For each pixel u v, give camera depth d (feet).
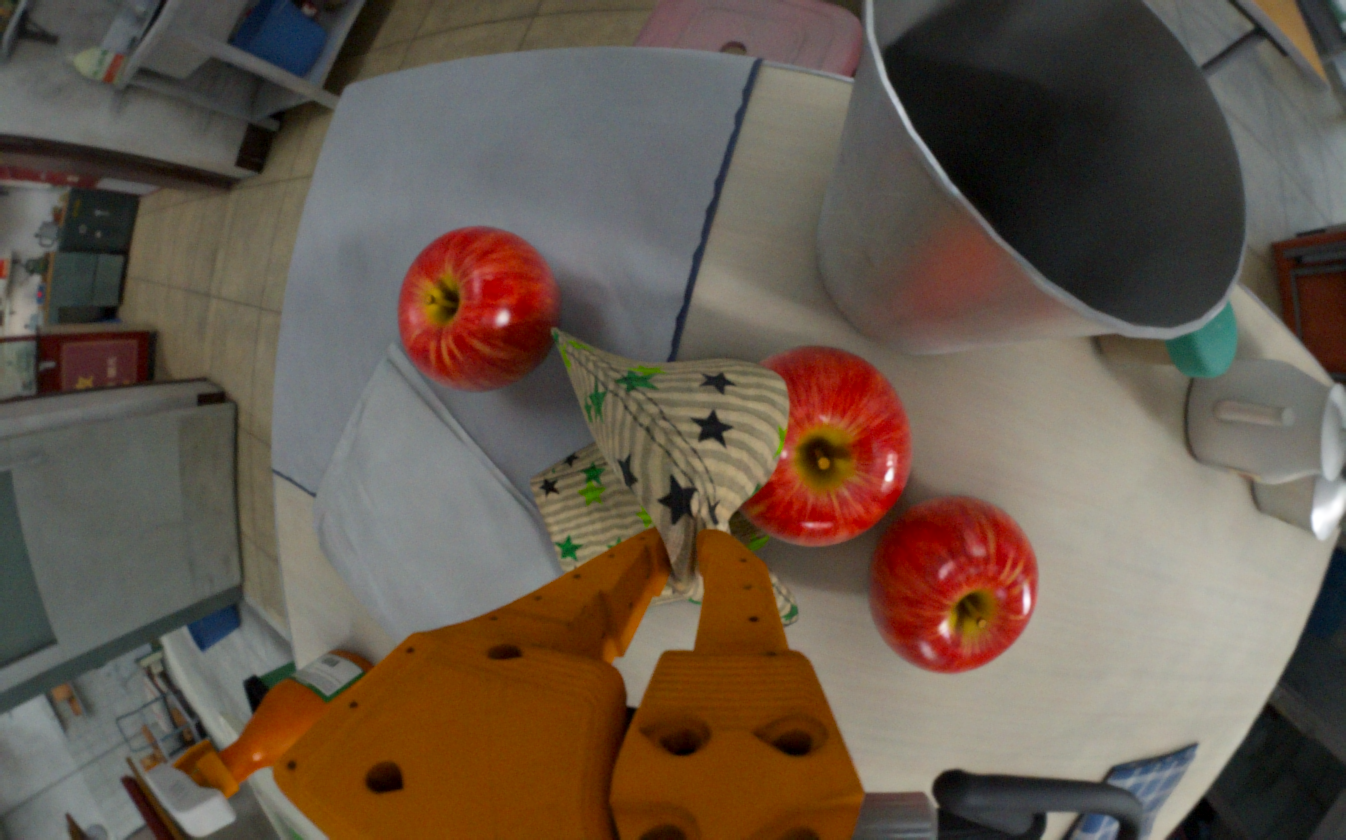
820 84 0.612
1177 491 0.567
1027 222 0.497
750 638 0.214
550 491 0.739
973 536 0.481
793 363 0.504
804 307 0.681
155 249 4.813
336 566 0.971
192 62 1.611
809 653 0.760
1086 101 0.265
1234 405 0.375
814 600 0.745
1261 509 0.484
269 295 3.904
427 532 0.865
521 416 0.795
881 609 0.547
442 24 3.029
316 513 0.959
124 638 2.630
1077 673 0.657
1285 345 0.426
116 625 2.462
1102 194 0.321
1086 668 0.652
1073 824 0.686
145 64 1.214
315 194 0.832
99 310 5.305
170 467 3.348
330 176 0.822
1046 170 0.399
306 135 3.533
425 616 0.910
